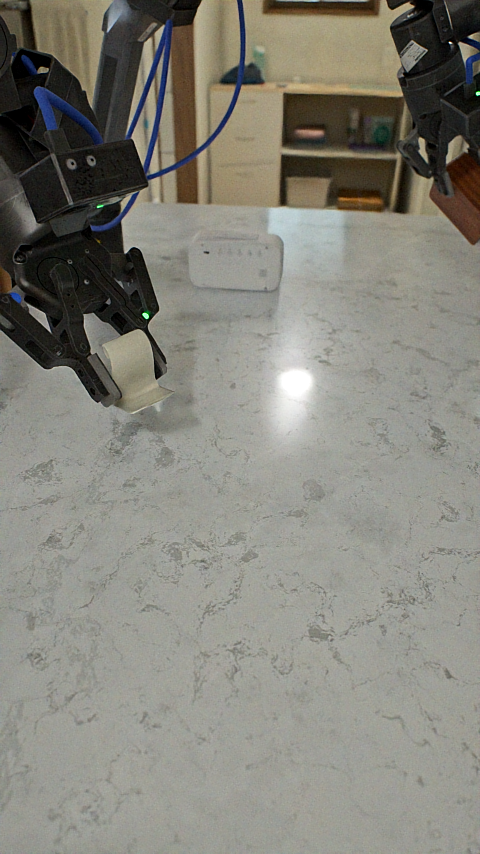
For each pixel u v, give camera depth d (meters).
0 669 0.343
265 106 3.537
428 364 0.670
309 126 3.848
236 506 0.467
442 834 0.270
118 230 0.886
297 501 0.472
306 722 0.319
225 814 0.279
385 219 1.203
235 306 0.806
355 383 0.631
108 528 0.445
